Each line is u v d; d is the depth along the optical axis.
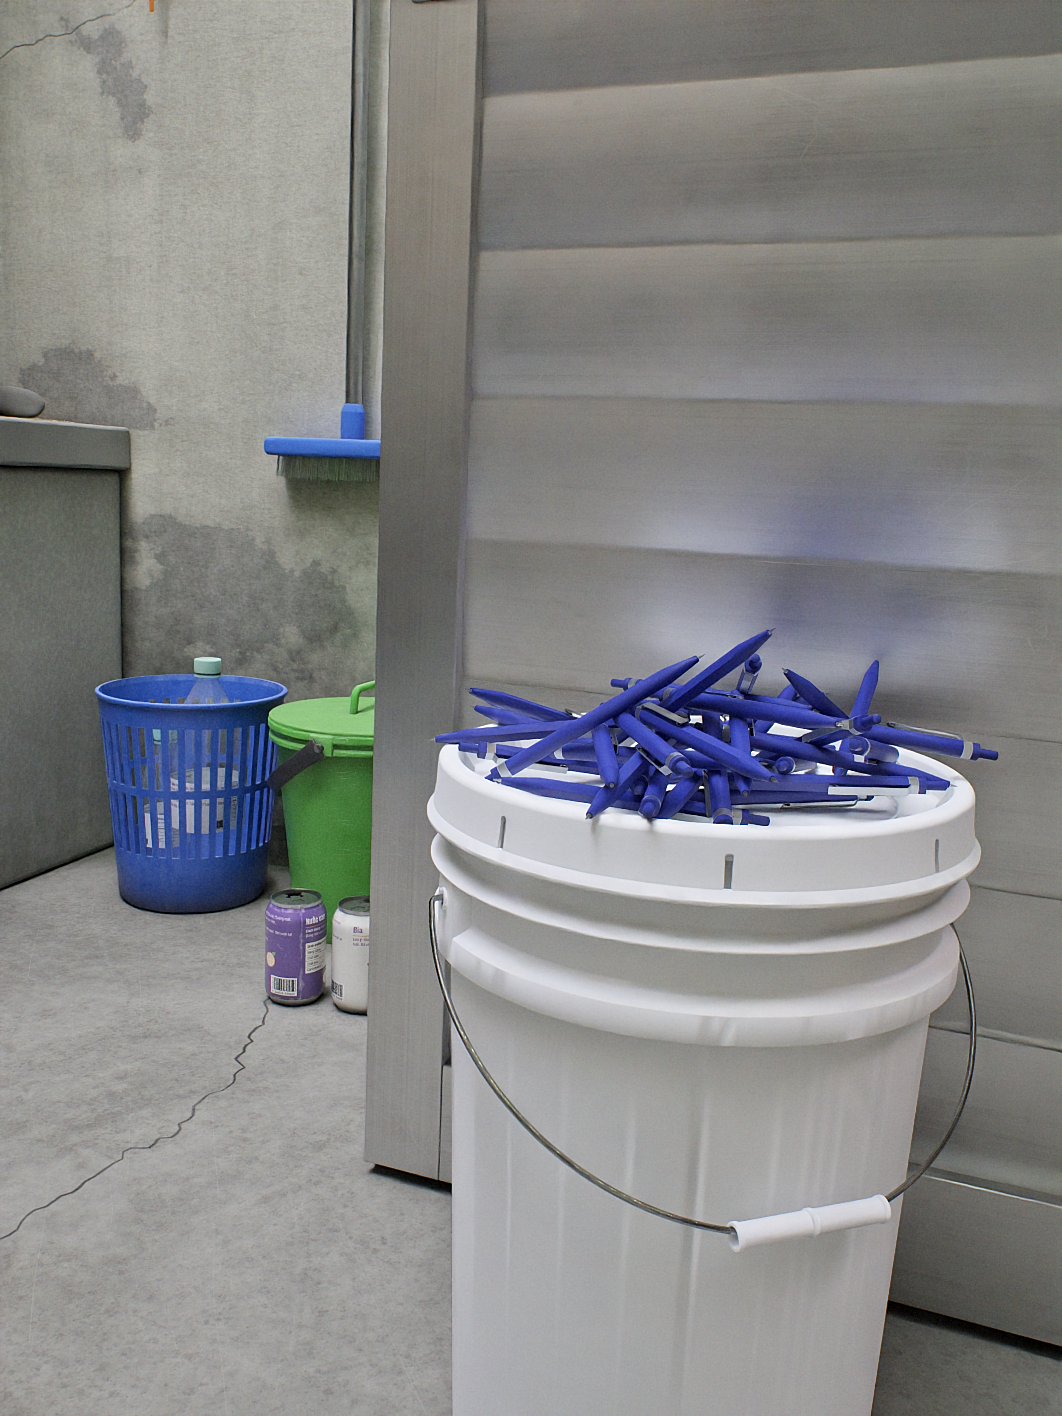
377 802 0.995
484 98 0.893
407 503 0.947
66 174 1.815
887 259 0.806
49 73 1.799
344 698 1.685
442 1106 1.015
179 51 1.725
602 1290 0.635
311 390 1.735
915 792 0.661
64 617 1.769
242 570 1.815
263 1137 1.106
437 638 0.954
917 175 0.792
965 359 0.797
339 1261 0.936
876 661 0.839
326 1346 0.844
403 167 0.908
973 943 0.849
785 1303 0.633
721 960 0.587
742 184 0.832
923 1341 0.876
